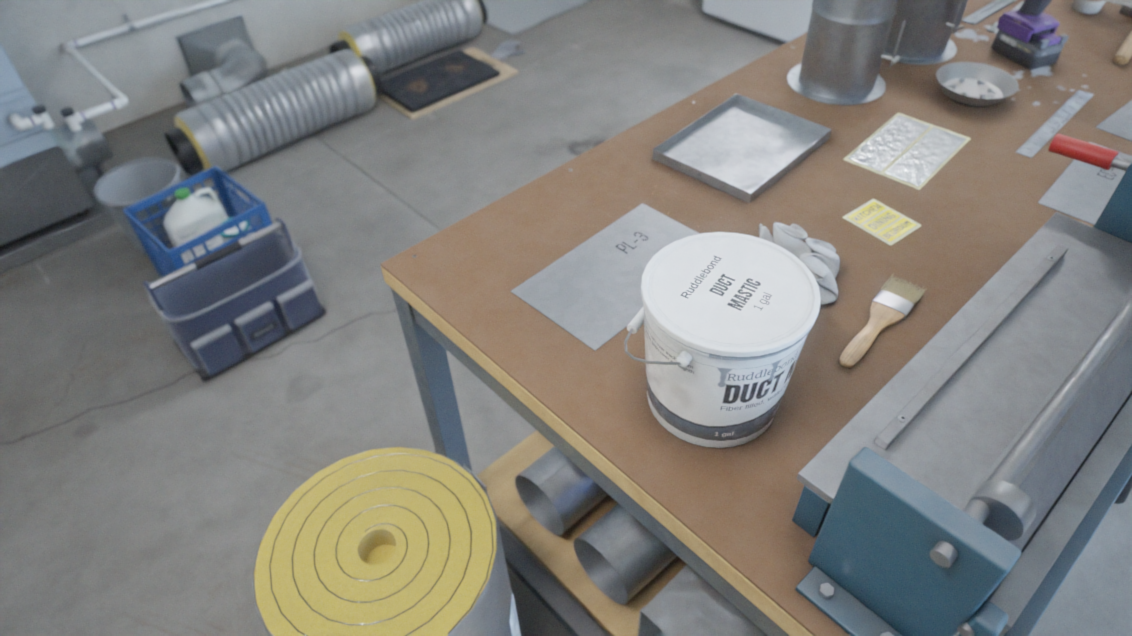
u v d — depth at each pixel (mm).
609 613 1451
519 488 1597
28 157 2567
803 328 774
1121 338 779
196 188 2936
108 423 2111
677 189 1282
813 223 1202
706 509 843
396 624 1055
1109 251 1002
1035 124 1390
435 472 1234
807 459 885
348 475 1236
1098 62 1553
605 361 1008
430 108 3283
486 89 3419
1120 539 1748
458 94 3363
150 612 1710
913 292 1067
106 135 3259
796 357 820
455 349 1137
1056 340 891
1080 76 1513
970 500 651
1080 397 760
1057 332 900
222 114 2855
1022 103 1445
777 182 1286
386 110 3317
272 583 1106
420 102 3264
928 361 876
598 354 1017
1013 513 622
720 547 810
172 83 3374
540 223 1229
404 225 2714
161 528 1865
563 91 3379
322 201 2840
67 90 3100
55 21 2947
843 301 1073
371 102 3221
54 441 2072
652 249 1169
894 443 796
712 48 3631
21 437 2086
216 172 2541
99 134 2876
